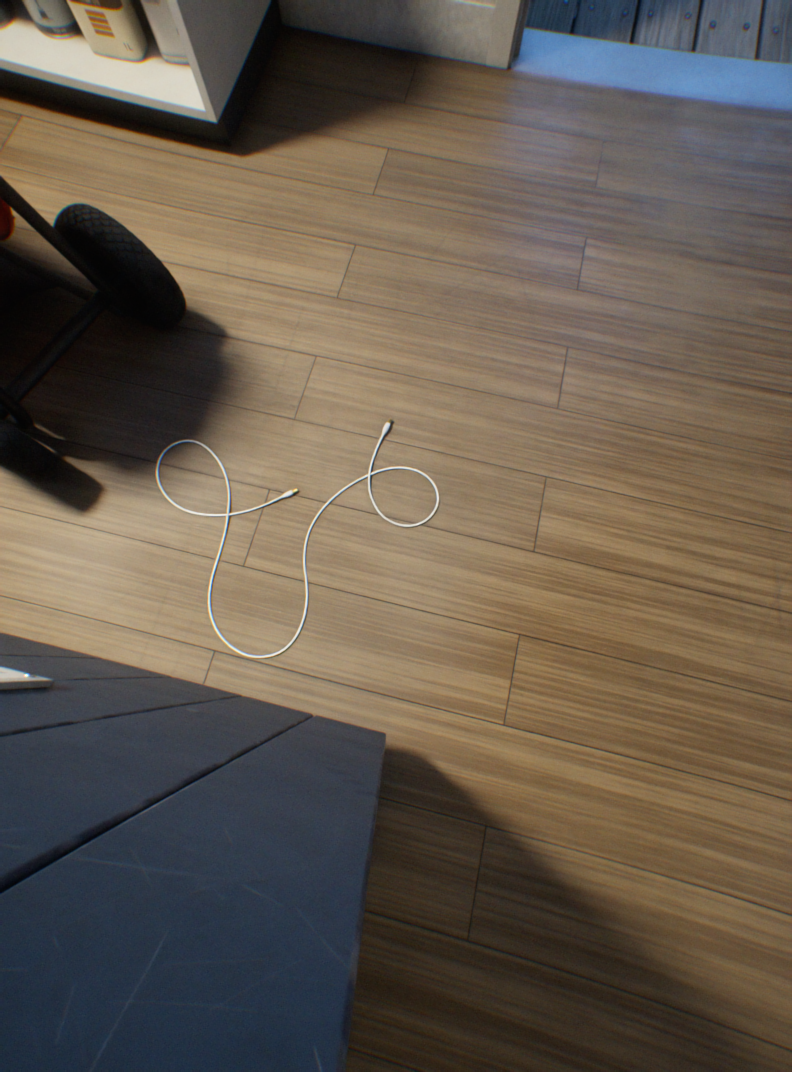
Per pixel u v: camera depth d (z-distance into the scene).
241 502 0.809
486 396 0.874
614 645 0.752
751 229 0.994
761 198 1.017
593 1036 0.616
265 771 0.296
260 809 0.228
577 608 0.767
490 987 0.627
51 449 0.831
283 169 1.024
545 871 0.663
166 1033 0.097
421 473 0.825
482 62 1.114
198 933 0.128
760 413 0.873
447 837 0.673
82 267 0.702
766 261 0.971
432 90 1.097
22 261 0.879
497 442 0.848
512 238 0.980
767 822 0.686
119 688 0.450
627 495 0.823
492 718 0.719
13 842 0.150
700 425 0.864
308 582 0.772
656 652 0.750
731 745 0.713
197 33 0.859
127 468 0.823
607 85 1.106
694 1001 0.628
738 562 0.793
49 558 0.777
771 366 0.902
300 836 0.208
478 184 1.020
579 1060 0.610
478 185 1.019
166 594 0.763
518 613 0.764
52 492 0.809
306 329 0.909
